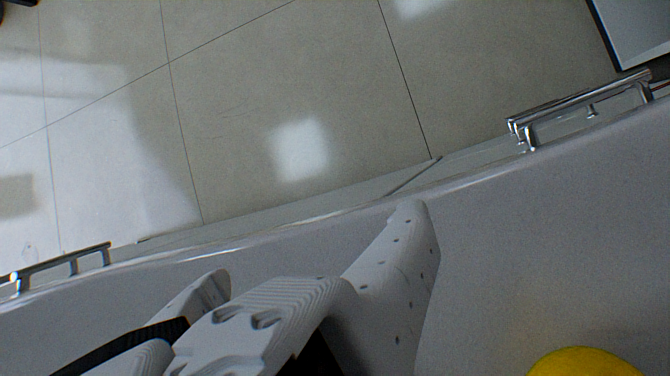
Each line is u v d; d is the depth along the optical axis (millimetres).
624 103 448
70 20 1517
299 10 1197
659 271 157
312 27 1177
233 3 1270
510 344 170
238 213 1156
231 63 1237
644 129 169
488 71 1024
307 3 1193
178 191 1229
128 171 1303
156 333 78
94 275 245
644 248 161
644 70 267
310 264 202
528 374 136
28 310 254
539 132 538
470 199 186
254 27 1233
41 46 1552
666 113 167
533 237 176
